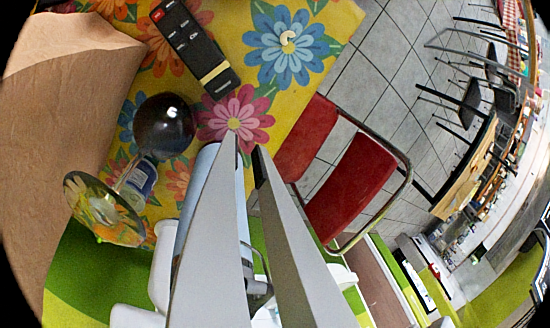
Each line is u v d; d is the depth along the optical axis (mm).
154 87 204
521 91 904
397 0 714
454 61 1052
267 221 63
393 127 1329
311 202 599
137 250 642
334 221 498
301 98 273
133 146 241
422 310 1185
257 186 78
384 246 2116
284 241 50
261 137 296
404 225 2767
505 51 994
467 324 952
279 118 285
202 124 259
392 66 1013
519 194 1507
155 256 281
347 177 500
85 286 279
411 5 732
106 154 219
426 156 1713
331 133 1223
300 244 51
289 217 60
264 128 289
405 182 359
